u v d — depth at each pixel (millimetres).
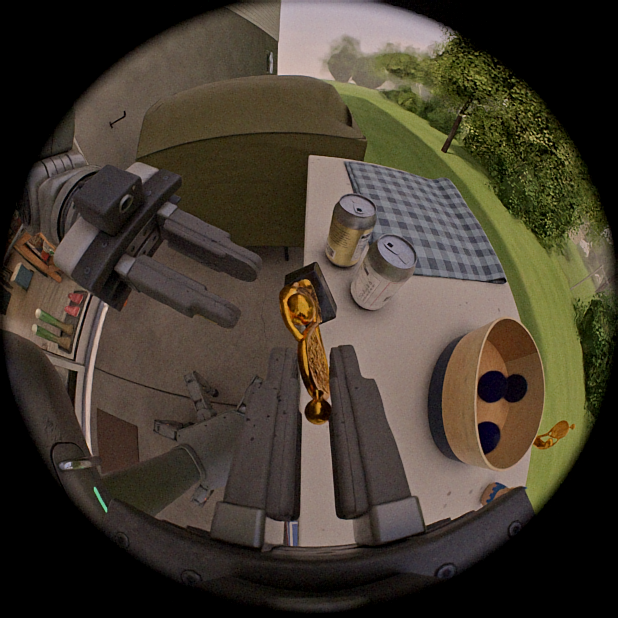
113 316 975
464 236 424
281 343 1020
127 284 92
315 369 101
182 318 1029
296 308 113
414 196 472
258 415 54
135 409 760
